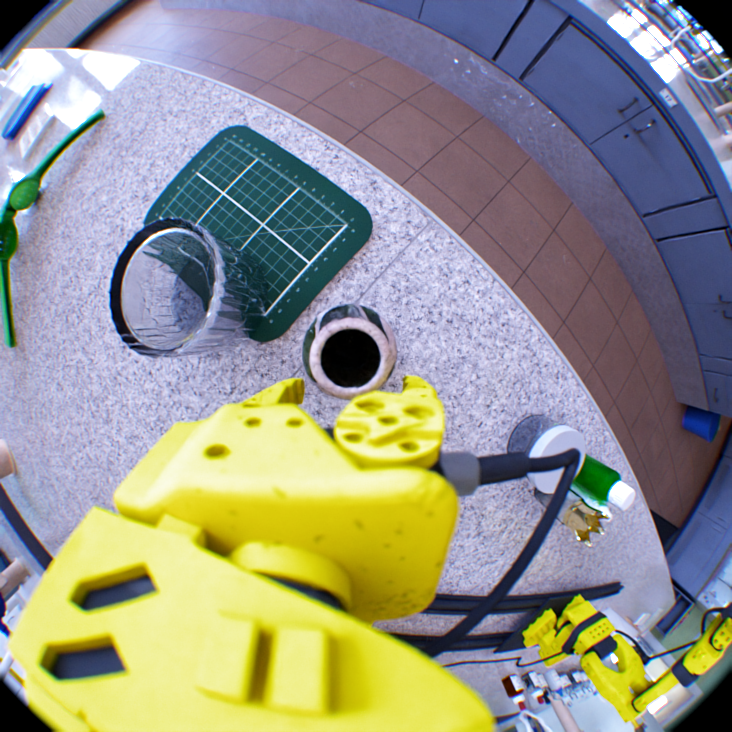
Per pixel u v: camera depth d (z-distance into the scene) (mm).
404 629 269
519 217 1068
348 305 130
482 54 639
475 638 274
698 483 1460
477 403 234
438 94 971
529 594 276
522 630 257
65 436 218
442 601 247
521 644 266
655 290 965
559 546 266
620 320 1153
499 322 227
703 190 355
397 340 224
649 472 1313
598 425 246
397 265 217
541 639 244
